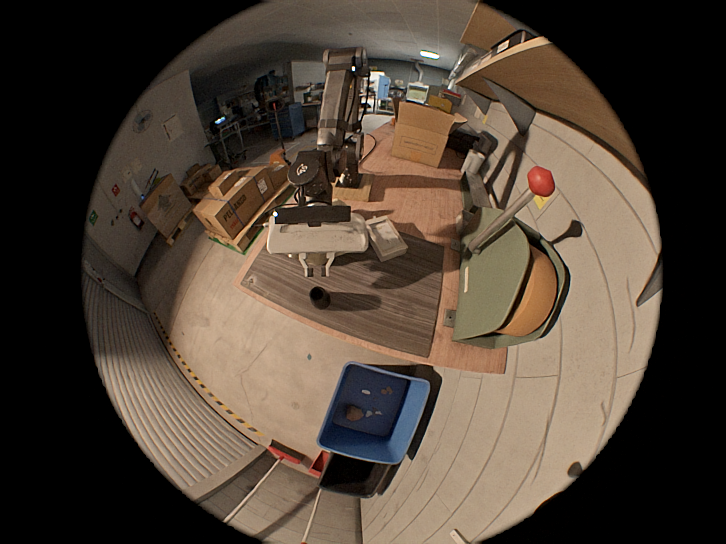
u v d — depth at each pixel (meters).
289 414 0.802
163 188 0.861
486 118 0.623
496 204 0.551
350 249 0.310
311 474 0.542
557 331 0.177
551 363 0.160
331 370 1.004
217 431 0.446
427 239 0.447
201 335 0.938
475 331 0.248
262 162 2.319
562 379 0.115
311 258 0.362
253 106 5.299
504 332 0.218
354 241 0.310
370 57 3.234
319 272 0.374
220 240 1.351
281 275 0.363
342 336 0.315
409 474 0.319
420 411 0.480
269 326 1.097
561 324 0.172
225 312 1.087
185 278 1.159
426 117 0.458
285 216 0.229
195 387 0.680
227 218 1.112
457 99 1.336
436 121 0.461
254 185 1.280
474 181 0.531
